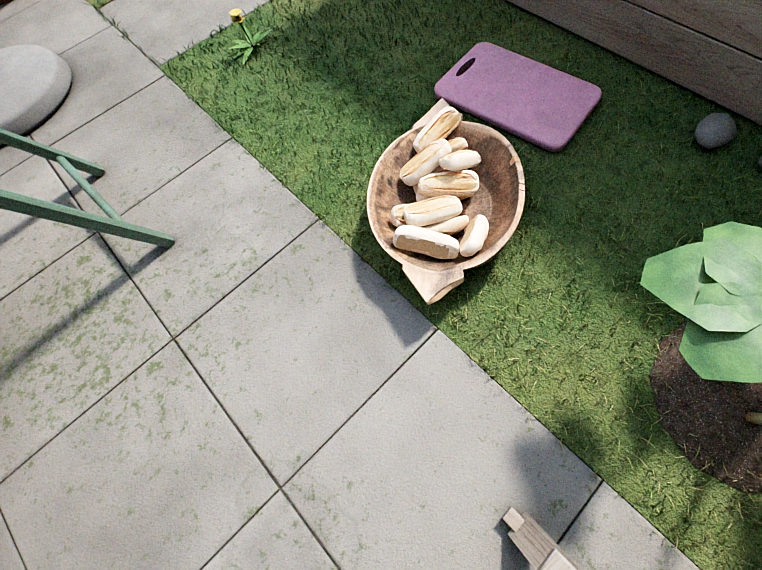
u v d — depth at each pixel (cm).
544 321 86.8
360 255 96.7
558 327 86.0
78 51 140.4
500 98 112.8
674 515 69.8
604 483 72.6
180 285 96.0
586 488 72.3
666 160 103.6
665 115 110.3
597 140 106.7
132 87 129.6
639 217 96.6
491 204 97.6
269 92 124.4
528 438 76.6
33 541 73.6
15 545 73.7
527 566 67.8
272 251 98.6
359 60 128.4
